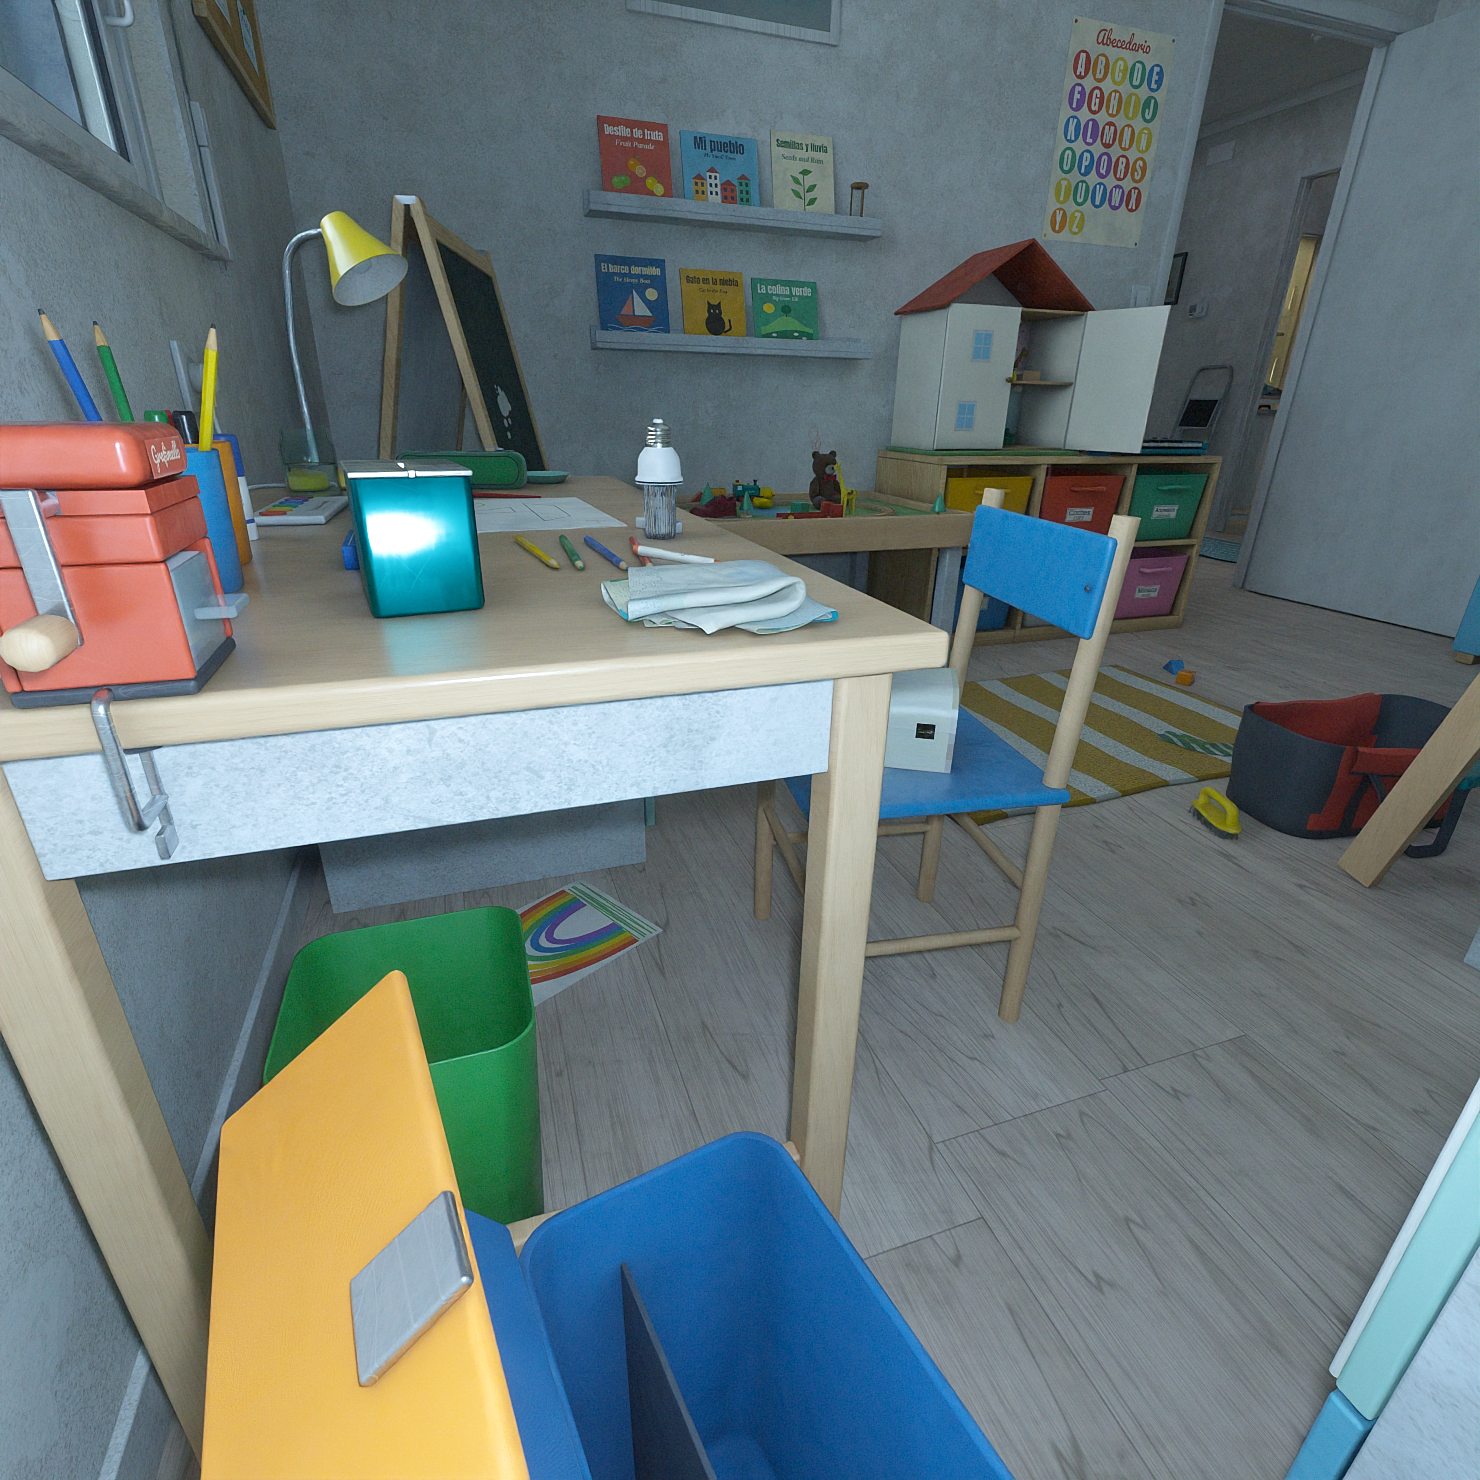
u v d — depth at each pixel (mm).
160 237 983
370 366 2201
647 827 1522
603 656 436
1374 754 1433
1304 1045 1025
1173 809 1627
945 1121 907
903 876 1378
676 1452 440
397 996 327
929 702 928
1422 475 2930
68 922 417
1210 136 5168
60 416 672
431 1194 247
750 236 2393
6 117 593
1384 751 1437
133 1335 611
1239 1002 1098
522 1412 335
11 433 313
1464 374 2775
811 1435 519
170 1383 536
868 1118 909
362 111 1991
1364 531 3135
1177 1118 916
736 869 1390
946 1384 375
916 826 1249
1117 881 1375
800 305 2490
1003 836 1513
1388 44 2891
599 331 2262
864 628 500
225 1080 858
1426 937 1242
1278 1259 765
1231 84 4506
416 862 1264
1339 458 3186
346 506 1015
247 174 1534
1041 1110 923
